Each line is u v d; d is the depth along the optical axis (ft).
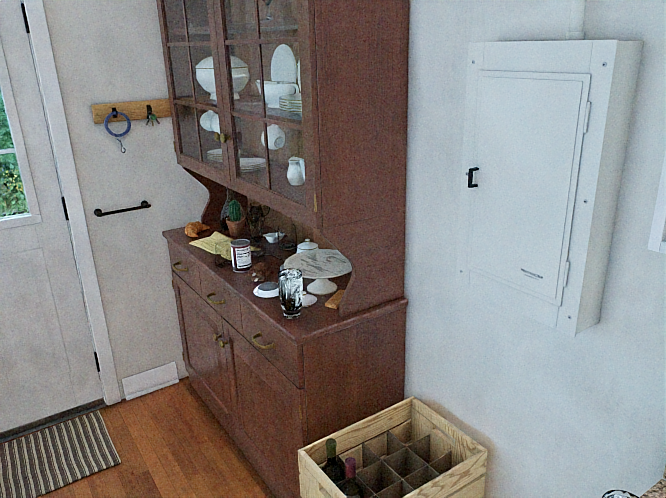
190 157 7.882
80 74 7.583
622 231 3.927
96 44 7.589
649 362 3.974
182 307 8.899
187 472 7.647
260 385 6.630
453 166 5.162
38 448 8.167
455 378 5.813
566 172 3.810
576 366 4.507
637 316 3.973
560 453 4.849
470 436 5.817
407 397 6.634
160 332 9.332
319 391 5.839
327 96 4.933
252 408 7.059
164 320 9.311
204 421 8.669
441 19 4.890
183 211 8.959
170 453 8.013
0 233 7.588
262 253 7.519
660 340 3.870
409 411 6.208
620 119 3.631
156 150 8.445
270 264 7.217
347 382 6.036
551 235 4.025
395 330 6.232
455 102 4.967
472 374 5.578
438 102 5.142
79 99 7.662
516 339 4.984
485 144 4.349
